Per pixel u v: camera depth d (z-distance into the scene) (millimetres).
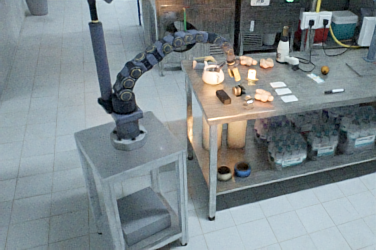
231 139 2596
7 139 2770
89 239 2158
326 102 2181
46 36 4253
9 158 2613
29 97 3240
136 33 4610
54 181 2488
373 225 2495
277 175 2467
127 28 4704
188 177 2664
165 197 2485
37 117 3025
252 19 3885
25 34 4234
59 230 2183
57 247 2092
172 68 3974
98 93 3416
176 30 3689
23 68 3623
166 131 1897
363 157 2733
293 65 2480
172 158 1783
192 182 2628
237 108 2018
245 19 3853
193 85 2164
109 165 1650
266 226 2384
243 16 3826
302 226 2418
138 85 3611
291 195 2636
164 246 2177
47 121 2998
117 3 5398
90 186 1975
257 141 2743
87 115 3125
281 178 2450
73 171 2582
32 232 2152
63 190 2434
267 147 2699
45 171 2552
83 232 2191
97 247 2121
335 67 2591
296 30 4178
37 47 4010
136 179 2589
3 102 3137
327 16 2578
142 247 1985
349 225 2471
